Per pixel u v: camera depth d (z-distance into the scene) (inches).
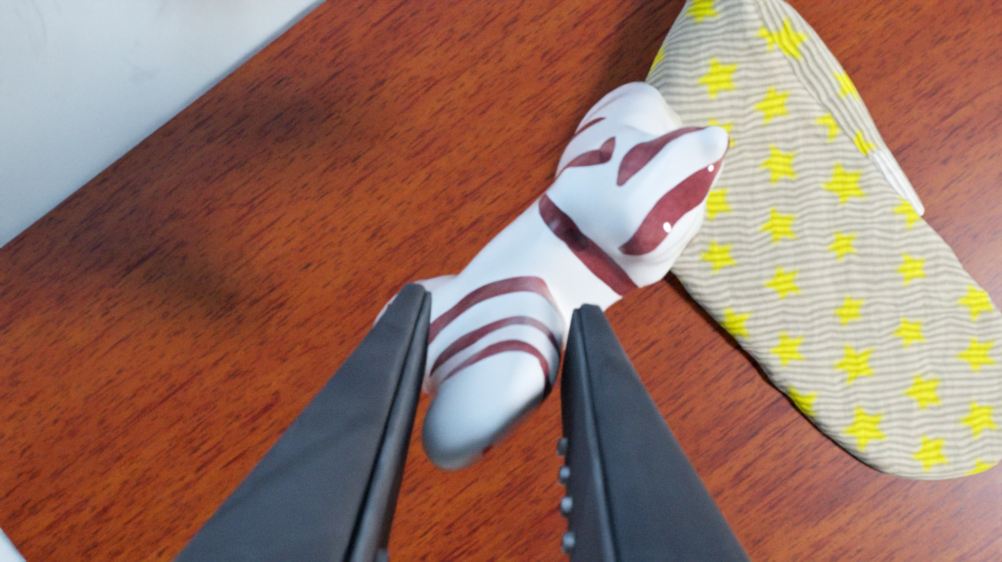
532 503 9.61
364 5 9.61
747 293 9.34
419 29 9.60
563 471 4.42
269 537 2.96
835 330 9.41
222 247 9.62
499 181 9.61
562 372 5.33
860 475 9.60
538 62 9.60
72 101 9.74
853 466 9.60
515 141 9.60
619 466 3.63
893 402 9.45
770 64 8.88
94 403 9.62
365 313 9.61
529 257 5.59
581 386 4.36
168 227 9.62
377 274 9.61
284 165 9.61
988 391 9.45
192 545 2.91
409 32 9.61
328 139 9.61
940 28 9.59
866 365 9.44
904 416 9.45
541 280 5.56
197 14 9.74
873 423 9.45
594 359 4.55
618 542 3.24
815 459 9.60
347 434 3.60
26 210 9.75
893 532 9.60
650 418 4.02
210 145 9.61
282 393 9.62
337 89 9.61
